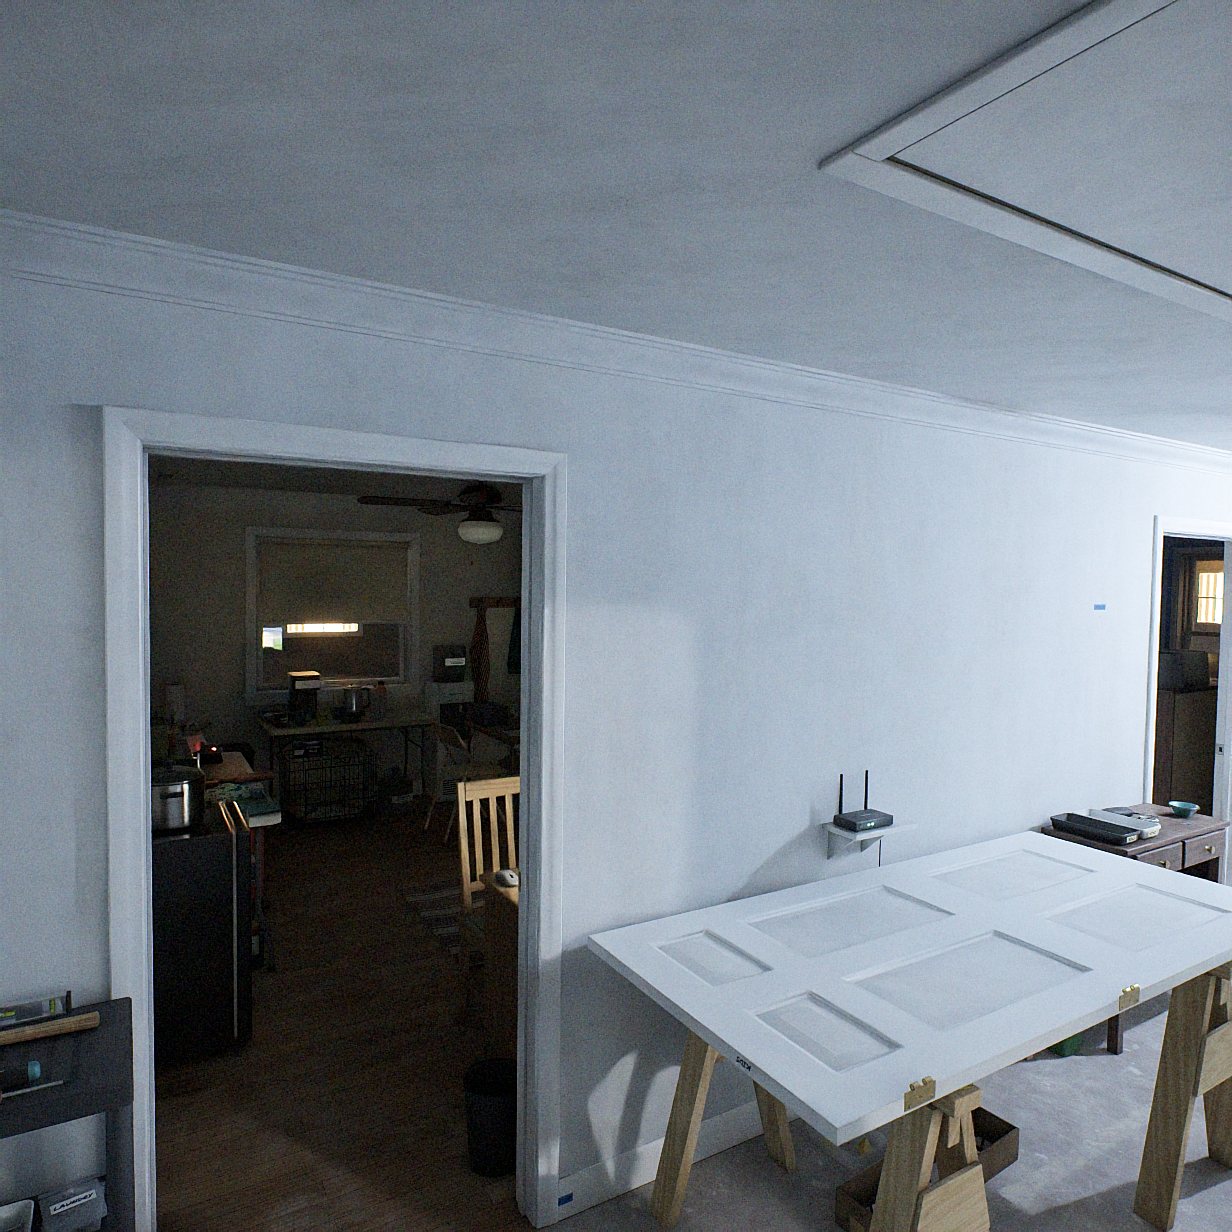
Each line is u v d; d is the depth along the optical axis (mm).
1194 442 3649
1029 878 2744
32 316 1592
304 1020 3283
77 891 1670
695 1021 1825
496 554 7067
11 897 1614
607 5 941
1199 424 3254
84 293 1634
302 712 5771
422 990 3539
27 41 1016
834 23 966
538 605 2183
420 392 1988
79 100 1142
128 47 1026
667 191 1388
